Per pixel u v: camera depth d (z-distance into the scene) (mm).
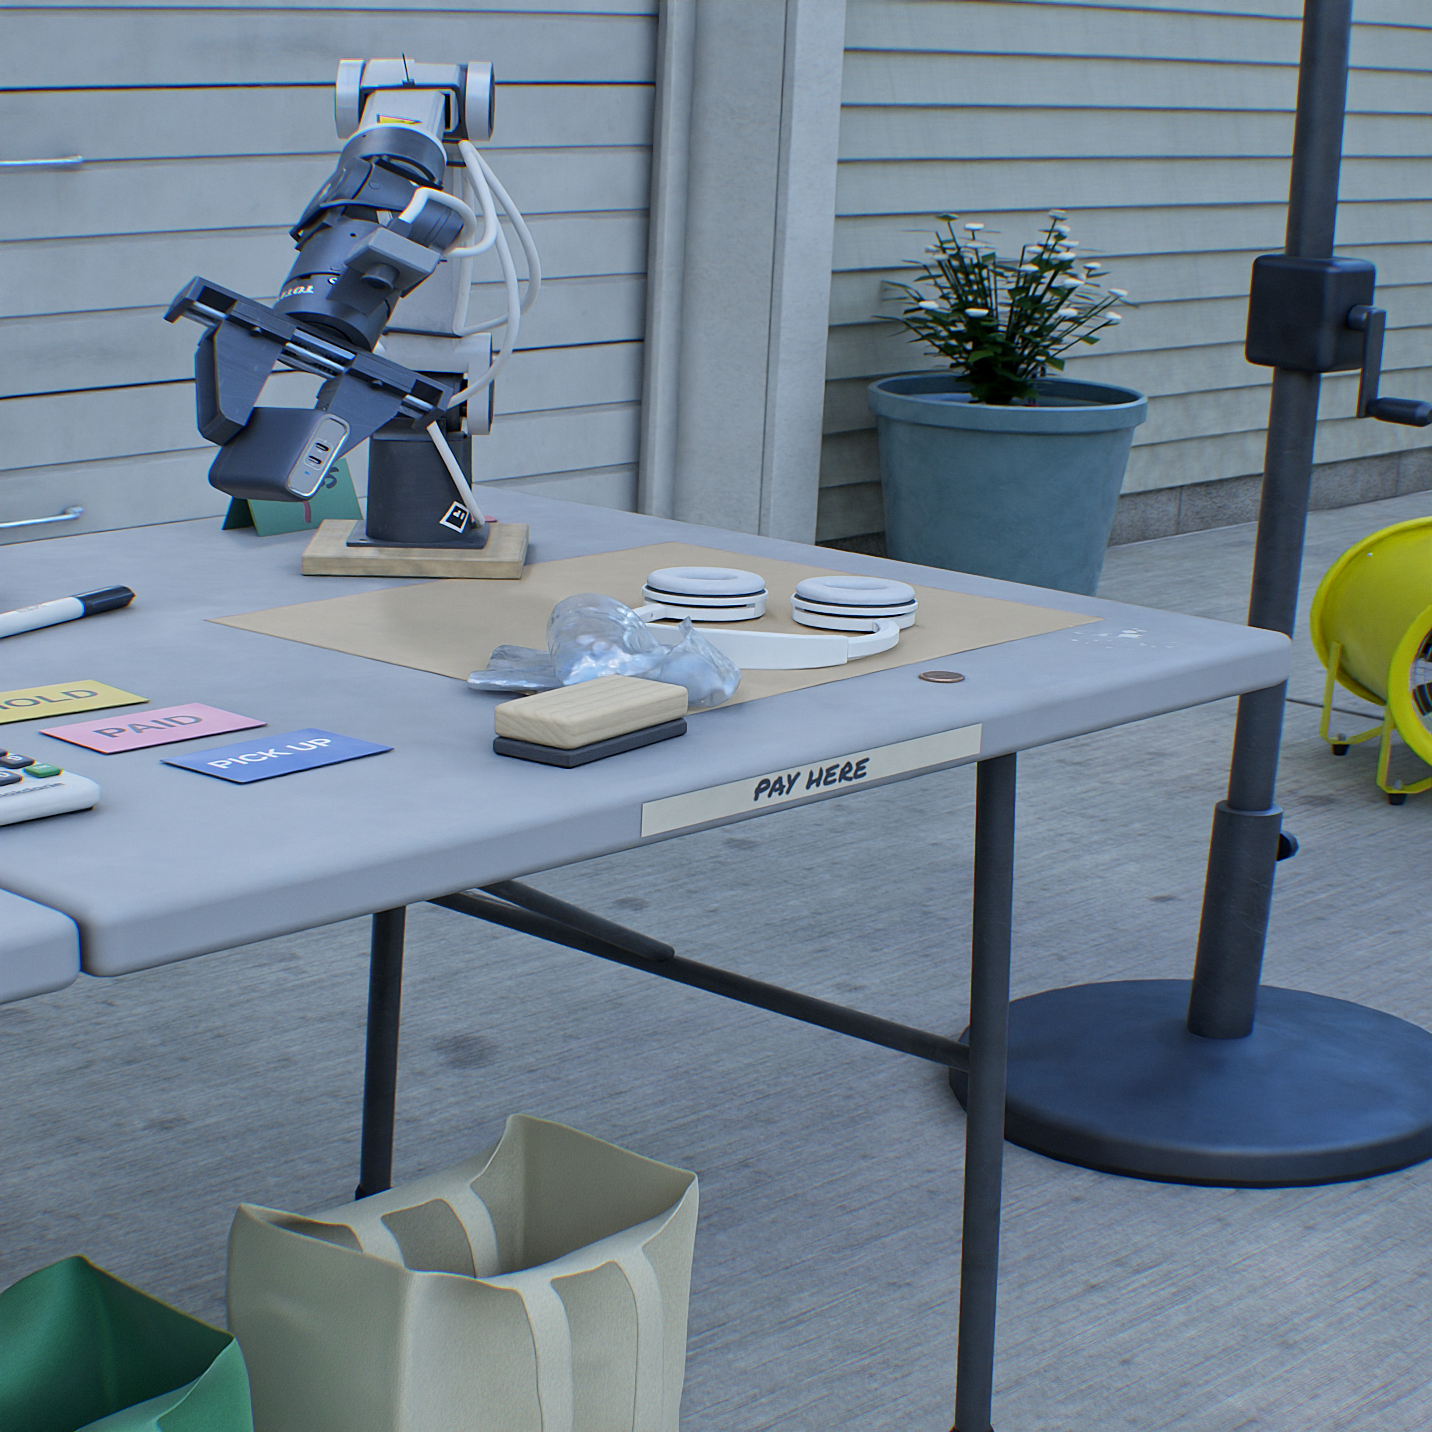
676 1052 2786
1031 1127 2551
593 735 1475
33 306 3919
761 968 3040
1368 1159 2494
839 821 3600
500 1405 1823
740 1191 2456
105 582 1899
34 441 3985
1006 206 4987
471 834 1368
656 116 4647
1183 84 5271
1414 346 6117
